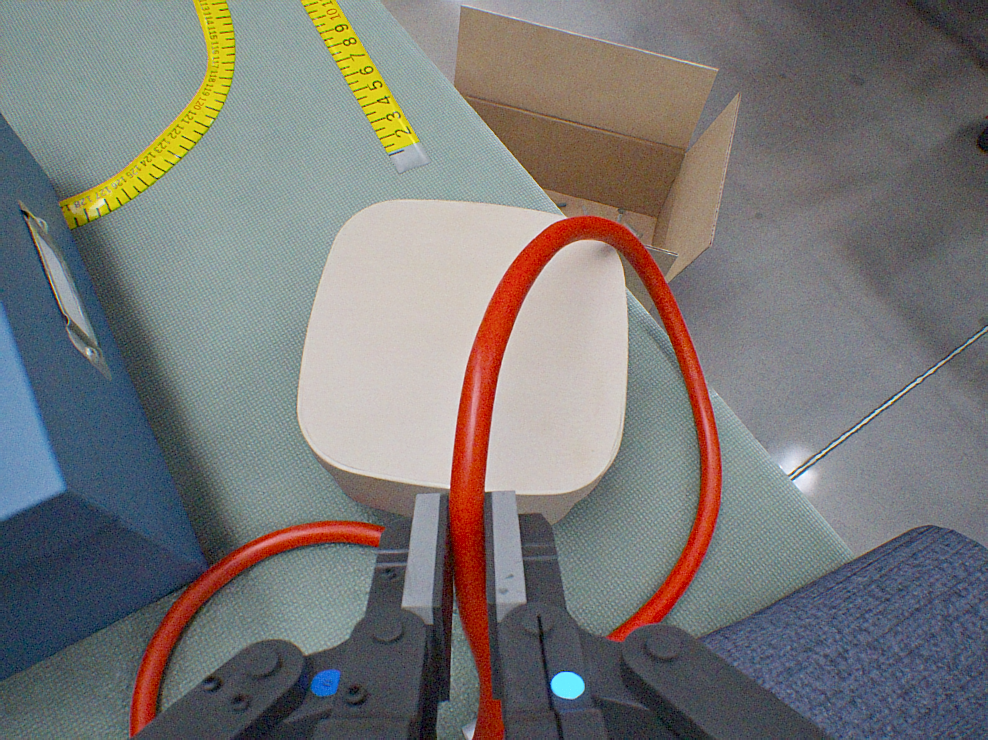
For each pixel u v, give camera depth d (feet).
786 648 0.679
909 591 0.697
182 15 1.151
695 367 0.877
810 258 4.218
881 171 4.525
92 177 1.010
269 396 0.886
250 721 0.321
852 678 0.656
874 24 5.096
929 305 4.122
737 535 0.842
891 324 4.056
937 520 3.589
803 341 3.981
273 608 0.783
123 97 1.074
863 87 4.827
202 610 0.779
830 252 4.243
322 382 0.701
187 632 0.769
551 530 0.469
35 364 0.524
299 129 1.064
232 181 1.019
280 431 0.868
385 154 1.052
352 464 0.669
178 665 0.755
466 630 0.512
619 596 0.807
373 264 0.758
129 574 0.671
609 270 0.768
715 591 0.814
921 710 0.646
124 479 0.641
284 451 0.858
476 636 0.511
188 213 0.993
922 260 4.252
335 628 0.778
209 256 0.965
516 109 3.827
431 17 4.900
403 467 0.671
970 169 4.571
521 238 0.780
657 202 4.136
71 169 1.014
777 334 3.992
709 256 4.188
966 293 4.170
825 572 0.829
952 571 0.705
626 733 0.348
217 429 0.865
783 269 4.175
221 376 0.894
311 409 0.689
